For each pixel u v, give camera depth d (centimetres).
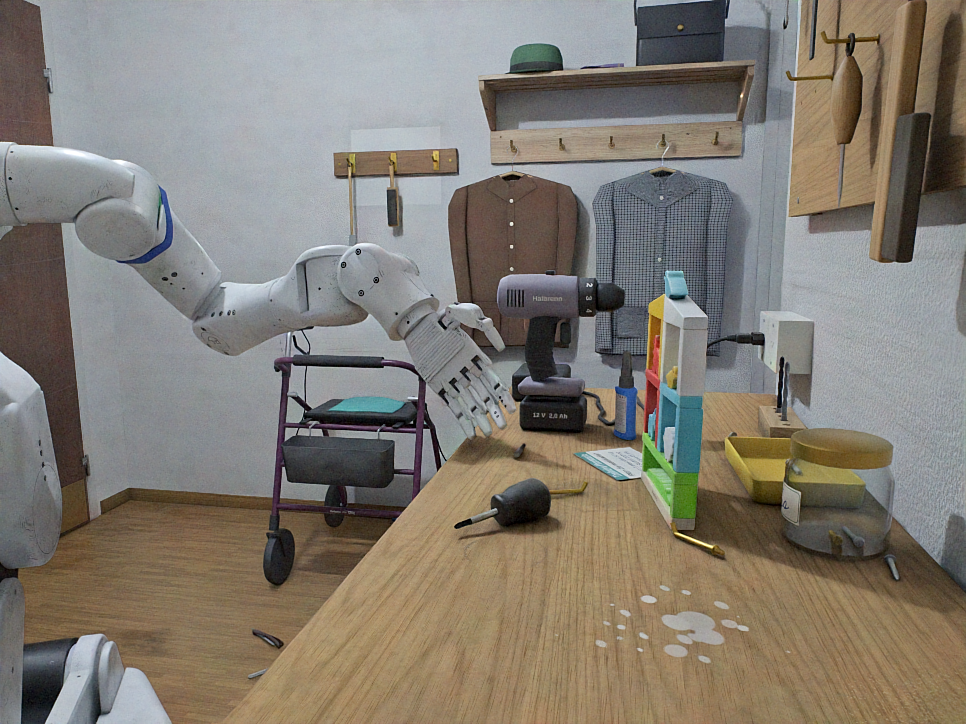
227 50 290.5
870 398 75.7
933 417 60.0
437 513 66.5
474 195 272.3
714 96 256.4
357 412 251.8
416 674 41.5
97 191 90.5
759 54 251.4
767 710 38.1
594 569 54.8
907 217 52.4
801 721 37.2
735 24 251.4
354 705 38.7
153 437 326.5
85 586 248.7
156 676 196.1
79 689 116.2
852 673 41.3
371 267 89.6
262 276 303.0
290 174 293.4
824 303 94.6
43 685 119.2
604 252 264.1
